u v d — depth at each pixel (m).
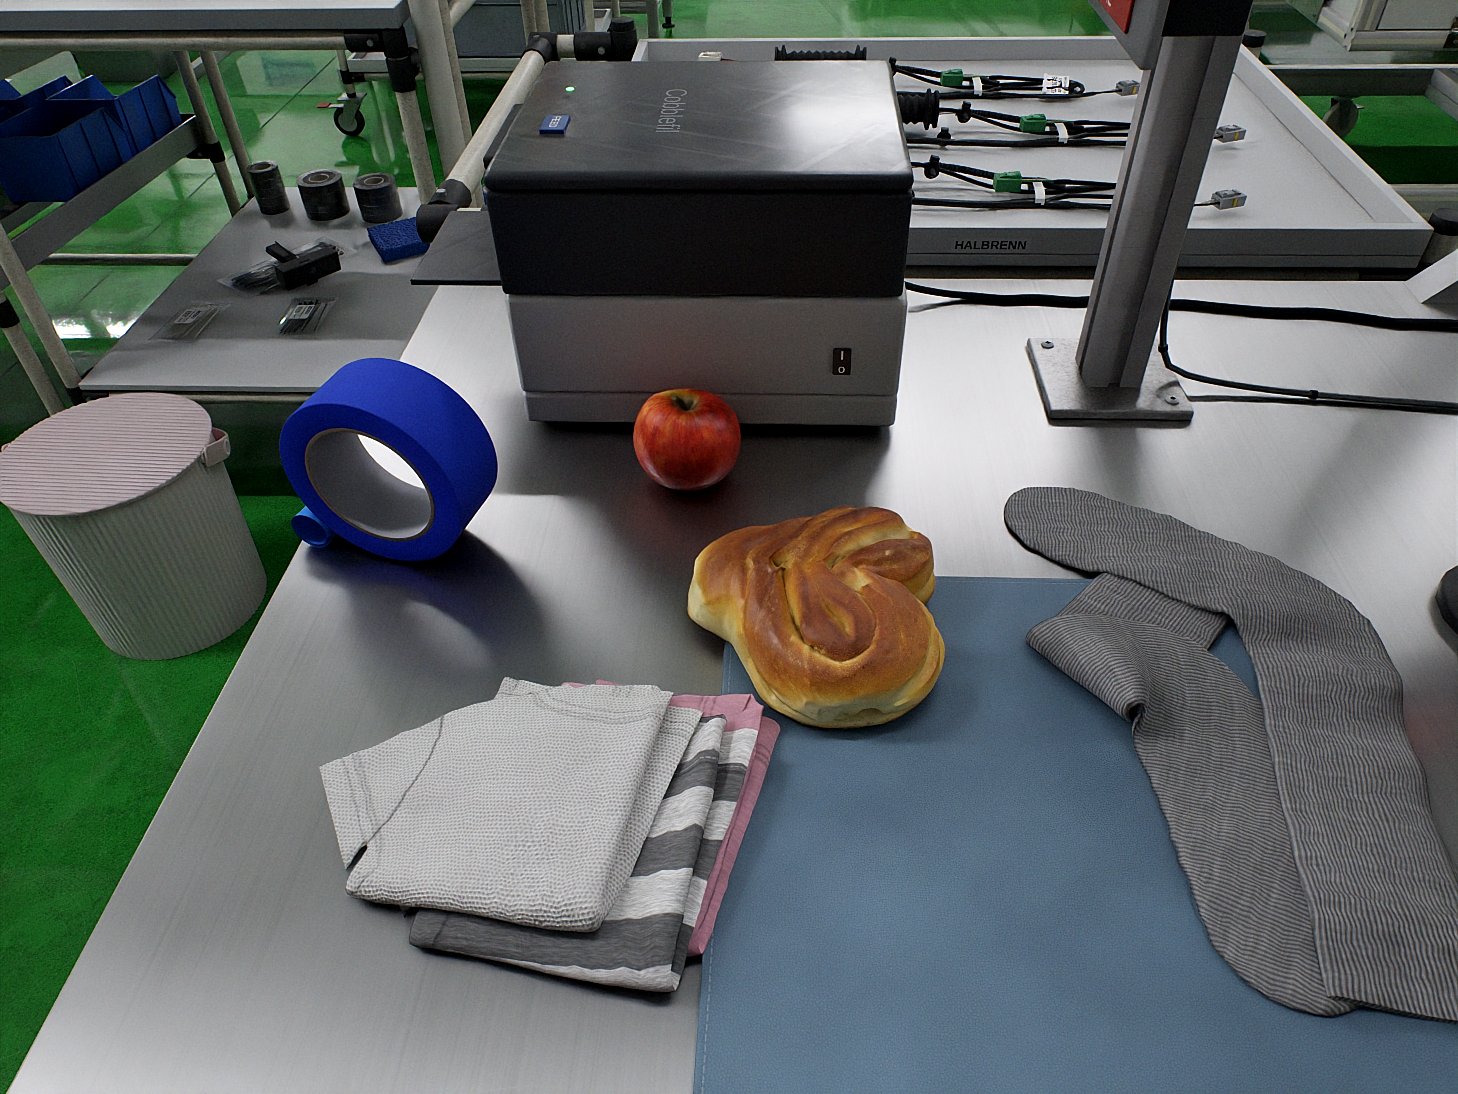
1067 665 0.538
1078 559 0.616
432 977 0.437
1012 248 0.914
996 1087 0.397
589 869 0.439
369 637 0.585
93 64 3.904
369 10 1.371
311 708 0.547
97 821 1.490
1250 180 1.026
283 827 0.493
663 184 0.608
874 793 0.496
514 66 3.291
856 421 0.715
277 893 0.468
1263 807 0.482
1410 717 0.529
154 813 1.498
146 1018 0.427
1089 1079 0.398
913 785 0.499
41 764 1.567
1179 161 0.640
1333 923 0.434
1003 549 0.630
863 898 0.456
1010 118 1.127
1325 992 0.417
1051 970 0.430
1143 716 0.505
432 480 0.573
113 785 1.536
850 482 0.681
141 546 1.565
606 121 0.668
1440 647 0.564
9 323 1.730
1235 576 0.592
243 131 3.526
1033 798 0.493
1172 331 0.815
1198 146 0.628
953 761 0.509
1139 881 0.460
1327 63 3.835
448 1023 0.423
